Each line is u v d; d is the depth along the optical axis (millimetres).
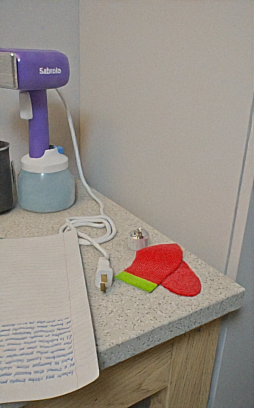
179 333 439
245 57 453
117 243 584
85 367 343
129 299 454
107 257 521
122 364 450
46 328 399
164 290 474
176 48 553
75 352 364
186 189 590
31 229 618
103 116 772
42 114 640
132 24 634
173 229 637
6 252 541
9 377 339
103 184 825
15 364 352
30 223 639
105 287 473
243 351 623
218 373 606
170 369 510
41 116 641
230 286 487
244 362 639
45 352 368
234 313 566
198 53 517
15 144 809
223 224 534
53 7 754
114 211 699
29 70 556
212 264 569
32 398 323
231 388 647
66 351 368
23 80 557
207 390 583
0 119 774
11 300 441
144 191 692
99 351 377
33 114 637
